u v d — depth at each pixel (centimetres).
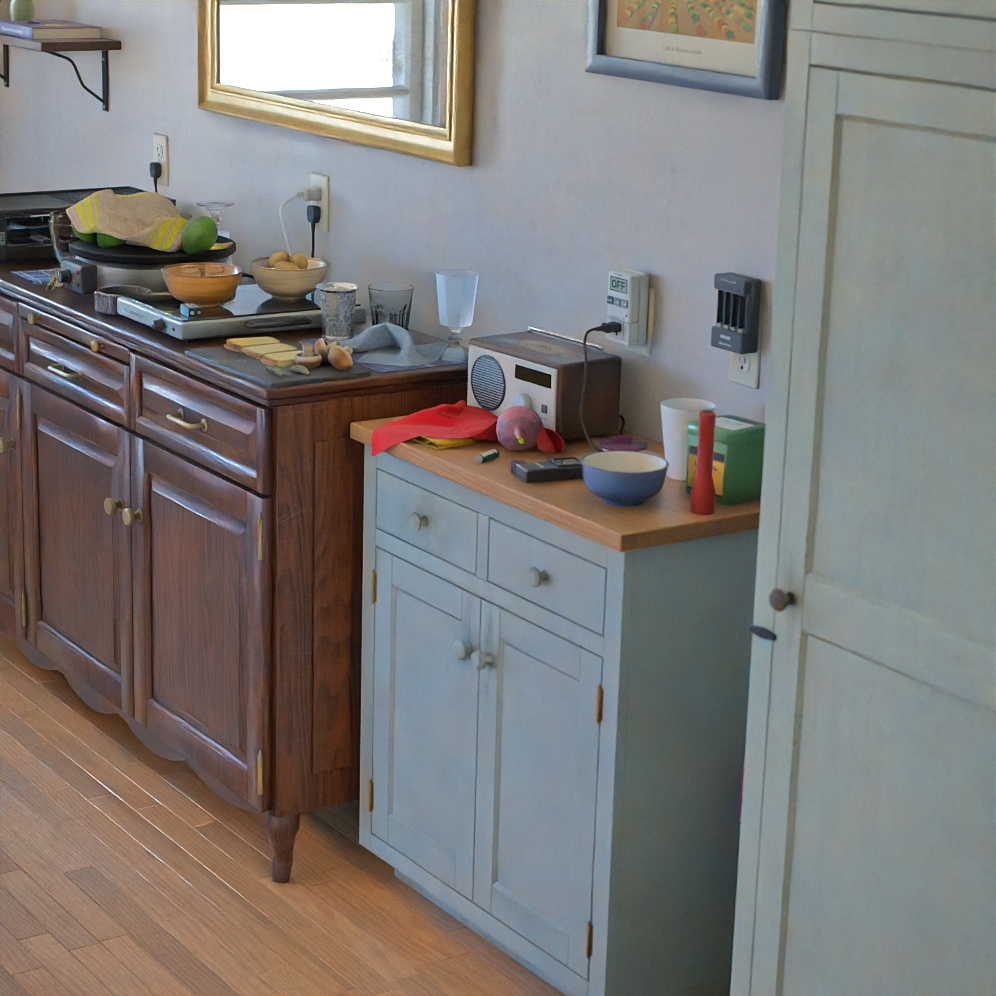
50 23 533.9
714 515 331.7
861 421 279.1
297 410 379.9
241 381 381.4
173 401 406.0
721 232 354.6
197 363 394.2
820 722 292.6
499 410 378.7
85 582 449.4
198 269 425.6
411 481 370.1
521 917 359.0
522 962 374.6
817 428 285.3
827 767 292.5
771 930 305.2
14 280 463.6
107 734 467.7
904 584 276.4
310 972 370.3
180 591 413.4
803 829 298.1
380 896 398.3
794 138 281.8
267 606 387.4
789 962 304.0
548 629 342.5
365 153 440.3
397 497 374.4
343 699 398.7
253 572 387.8
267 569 385.7
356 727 401.7
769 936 305.7
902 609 277.0
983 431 262.3
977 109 255.8
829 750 291.8
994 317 258.6
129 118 525.5
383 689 386.2
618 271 370.8
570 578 335.9
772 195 343.6
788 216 284.5
